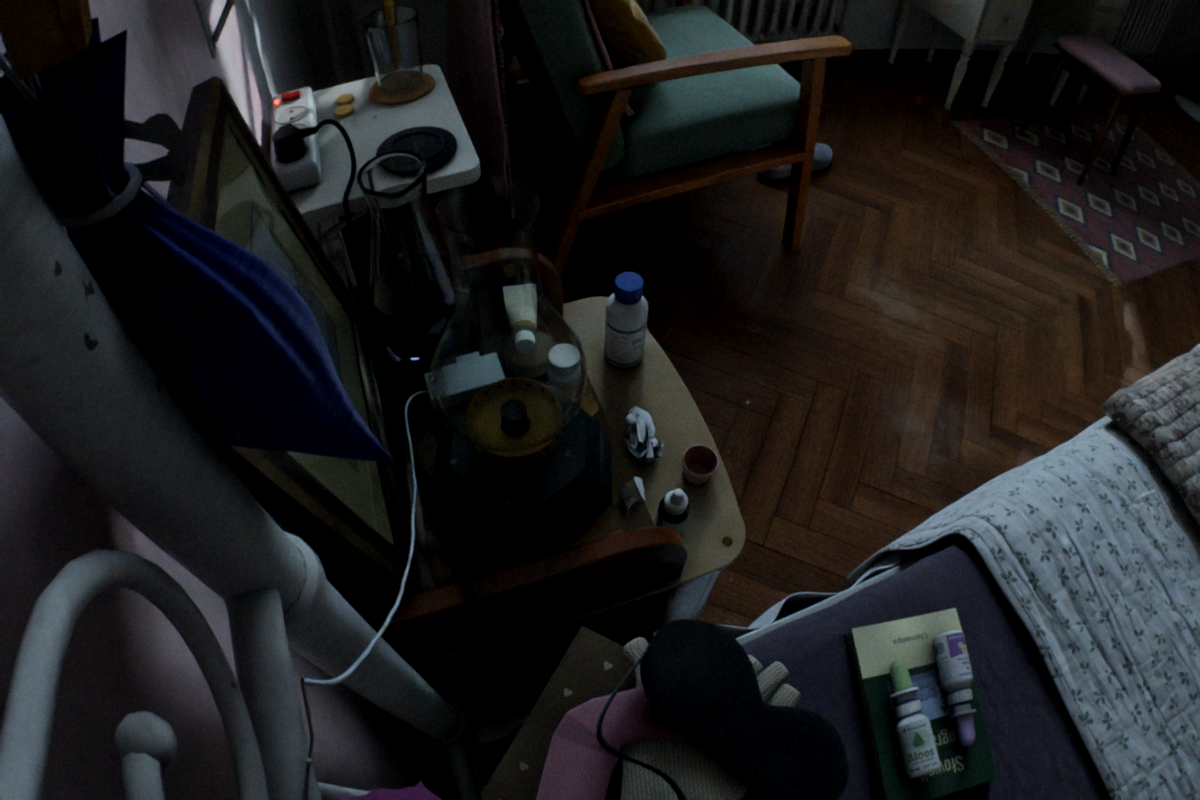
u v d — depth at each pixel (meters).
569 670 0.501
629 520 0.703
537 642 0.680
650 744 0.439
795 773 0.419
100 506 0.211
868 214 1.722
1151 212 1.875
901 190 1.801
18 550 0.150
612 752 0.411
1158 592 0.558
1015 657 0.563
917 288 1.559
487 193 1.724
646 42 1.223
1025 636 0.575
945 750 0.495
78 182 0.127
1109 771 0.469
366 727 0.493
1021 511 0.639
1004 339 1.471
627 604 0.669
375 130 0.766
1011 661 0.560
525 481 0.536
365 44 1.665
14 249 0.100
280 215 0.544
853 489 1.231
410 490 0.718
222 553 0.200
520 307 0.715
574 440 0.562
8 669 0.127
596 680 0.496
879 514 1.199
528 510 0.530
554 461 0.547
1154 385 0.716
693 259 1.586
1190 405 0.681
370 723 0.509
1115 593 0.568
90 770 0.145
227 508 0.195
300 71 1.334
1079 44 1.689
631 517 0.705
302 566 0.256
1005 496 0.668
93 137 0.116
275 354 0.171
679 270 1.563
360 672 0.338
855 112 2.056
